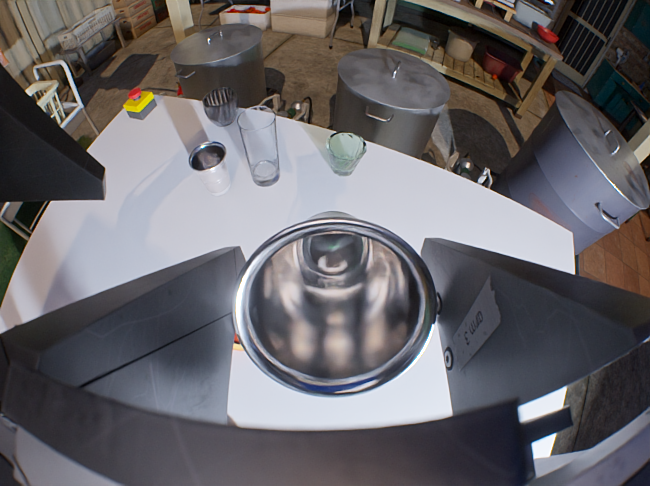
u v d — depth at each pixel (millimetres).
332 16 2156
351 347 133
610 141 698
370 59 953
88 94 1905
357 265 199
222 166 493
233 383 421
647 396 1032
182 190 562
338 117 1065
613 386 1103
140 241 508
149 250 502
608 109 2462
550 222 600
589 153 630
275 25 2228
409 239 548
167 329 57
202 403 68
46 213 516
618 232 1627
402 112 870
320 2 1908
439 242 100
